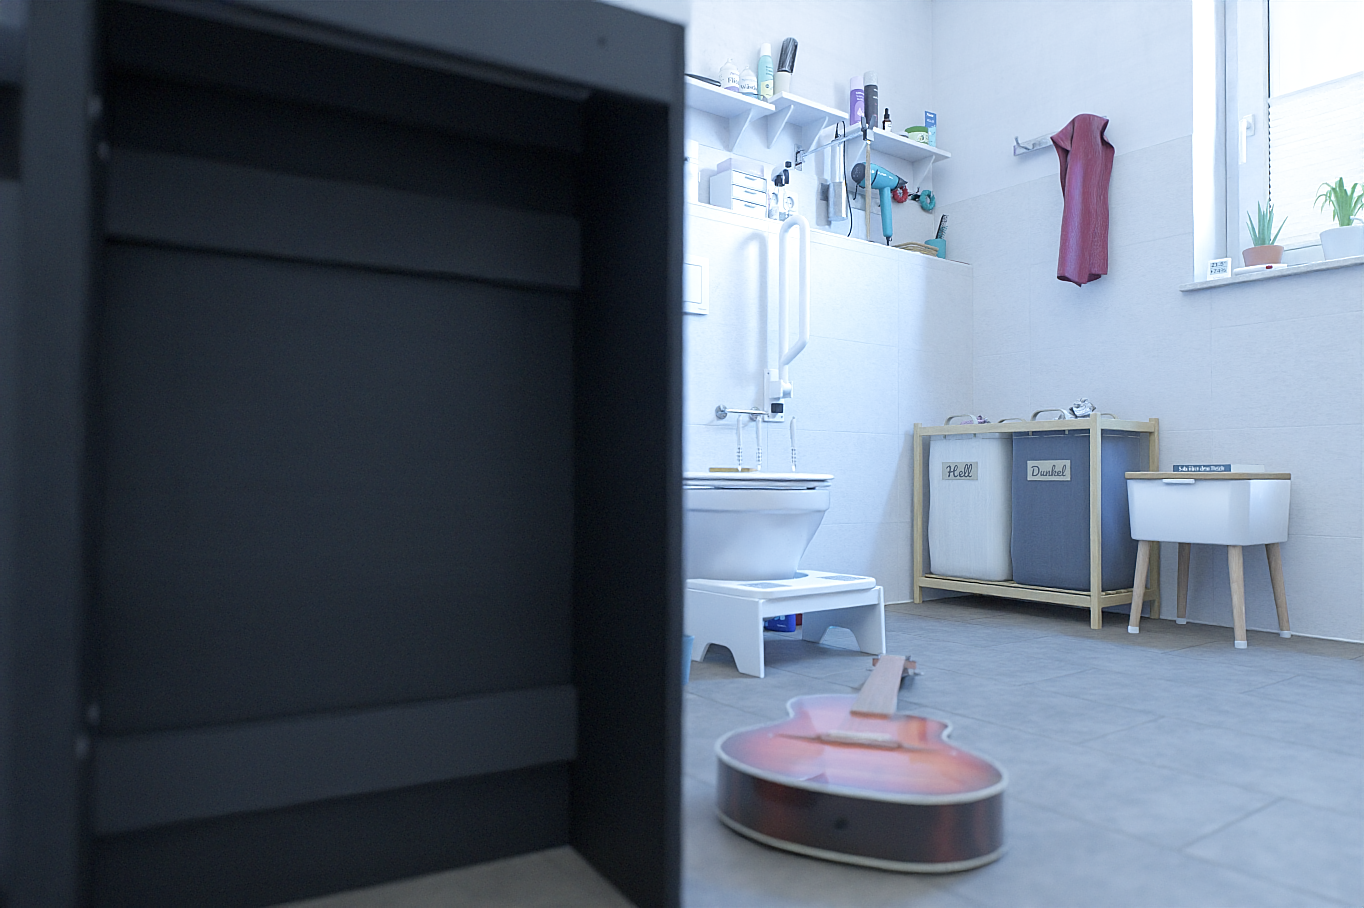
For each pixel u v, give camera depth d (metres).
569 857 1.025
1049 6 3.171
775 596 1.985
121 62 0.832
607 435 0.979
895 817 0.983
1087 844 1.069
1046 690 1.847
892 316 3.123
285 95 0.902
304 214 0.906
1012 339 3.254
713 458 2.651
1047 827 1.121
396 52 0.983
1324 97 2.688
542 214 1.029
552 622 1.048
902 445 3.144
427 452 0.981
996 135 3.334
